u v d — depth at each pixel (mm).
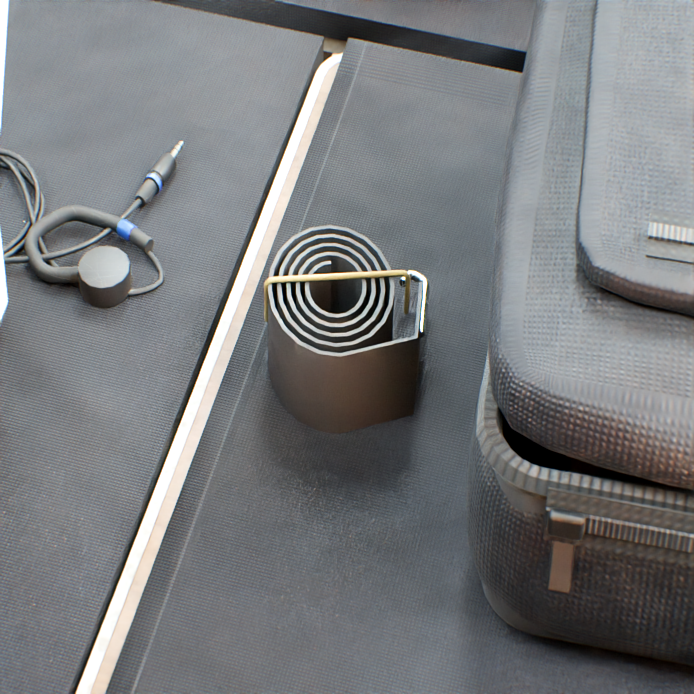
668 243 702
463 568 793
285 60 1012
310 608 778
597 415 682
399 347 823
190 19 1034
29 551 792
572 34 819
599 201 723
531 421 695
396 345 822
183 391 853
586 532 705
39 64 1005
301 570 791
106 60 1009
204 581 786
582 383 687
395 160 963
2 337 873
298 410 841
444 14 1041
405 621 775
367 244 863
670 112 754
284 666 759
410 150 968
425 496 818
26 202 925
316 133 975
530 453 824
